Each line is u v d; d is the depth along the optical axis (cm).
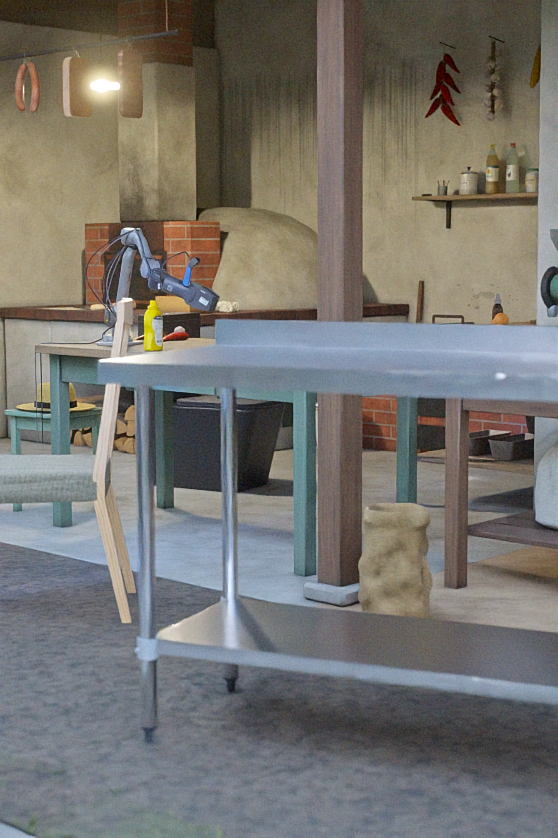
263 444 697.5
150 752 335.3
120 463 784.0
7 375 883.0
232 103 994.3
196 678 392.8
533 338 344.3
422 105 885.7
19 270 888.8
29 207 890.7
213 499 670.7
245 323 375.2
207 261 825.7
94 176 925.9
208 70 991.2
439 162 880.8
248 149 987.9
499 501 662.2
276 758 331.0
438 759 329.9
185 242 817.2
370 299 926.9
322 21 456.0
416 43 884.7
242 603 371.9
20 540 578.4
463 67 862.9
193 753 334.5
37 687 385.3
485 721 356.2
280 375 308.7
